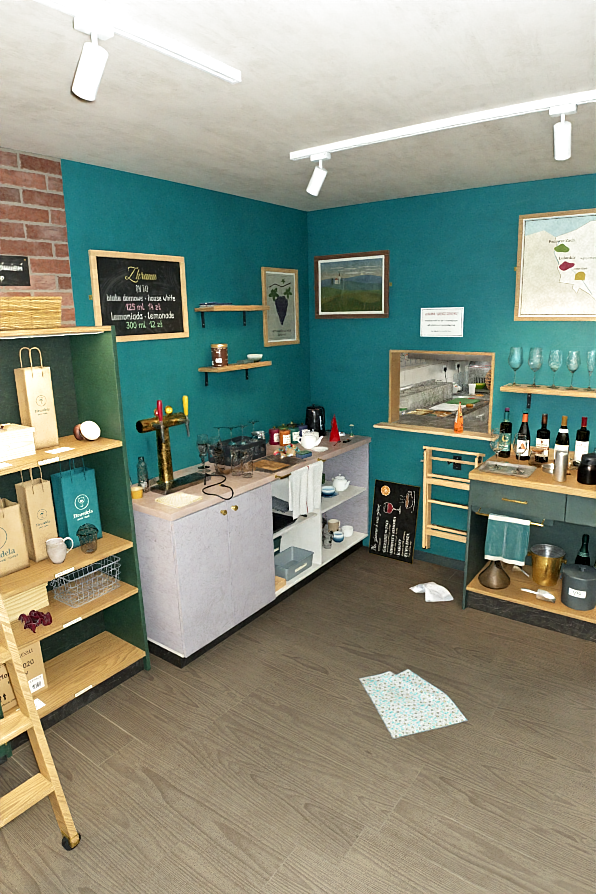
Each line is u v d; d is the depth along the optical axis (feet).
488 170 9.526
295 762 7.370
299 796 6.816
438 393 19.307
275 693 8.788
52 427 8.074
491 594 10.741
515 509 10.092
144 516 9.007
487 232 10.963
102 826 6.384
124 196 9.169
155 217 9.745
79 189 8.491
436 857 5.931
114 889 5.610
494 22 4.487
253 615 10.948
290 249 12.969
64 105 6.101
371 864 5.880
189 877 5.758
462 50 5.019
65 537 8.589
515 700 8.444
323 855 6.005
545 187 10.157
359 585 12.297
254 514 10.215
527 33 4.664
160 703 8.580
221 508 9.462
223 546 9.624
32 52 4.787
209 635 9.607
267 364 11.964
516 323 11.017
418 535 13.382
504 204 10.655
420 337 12.292
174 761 7.407
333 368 13.814
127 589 8.957
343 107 6.500
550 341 10.708
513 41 4.820
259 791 6.902
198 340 10.982
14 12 4.098
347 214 12.692
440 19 4.453
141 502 9.092
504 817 6.399
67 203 8.364
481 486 10.390
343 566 13.248
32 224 7.956
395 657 9.657
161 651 9.695
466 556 10.874
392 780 7.025
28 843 6.128
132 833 6.296
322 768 7.257
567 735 7.660
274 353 12.979
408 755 7.437
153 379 10.195
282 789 6.928
